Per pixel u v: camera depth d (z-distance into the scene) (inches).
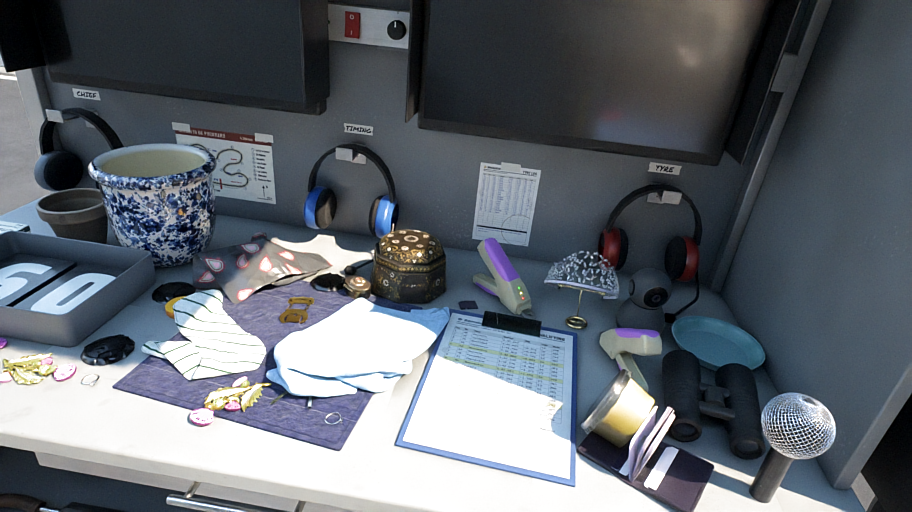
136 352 30.75
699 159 36.59
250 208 46.56
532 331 35.52
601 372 32.97
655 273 34.83
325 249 43.49
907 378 23.22
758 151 38.22
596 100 35.69
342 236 45.78
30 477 43.06
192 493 26.41
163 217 35.65
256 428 26.65
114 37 38.10
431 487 24.61
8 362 28.81
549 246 44.42
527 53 34.92
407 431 27.13
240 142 43.79
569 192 42.03
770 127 37.00
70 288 34.03
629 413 25.82
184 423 26.56
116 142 43.47
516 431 27.80
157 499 42.39
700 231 39.68
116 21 37.55
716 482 26.35
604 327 37.30
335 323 33.69
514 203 43.05
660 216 41.94
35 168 43.42
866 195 27.26
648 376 33.04
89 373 28.96
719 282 42.84
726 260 41.90
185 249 37.78
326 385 28.55
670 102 35.13
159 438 25.63
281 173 44.61
